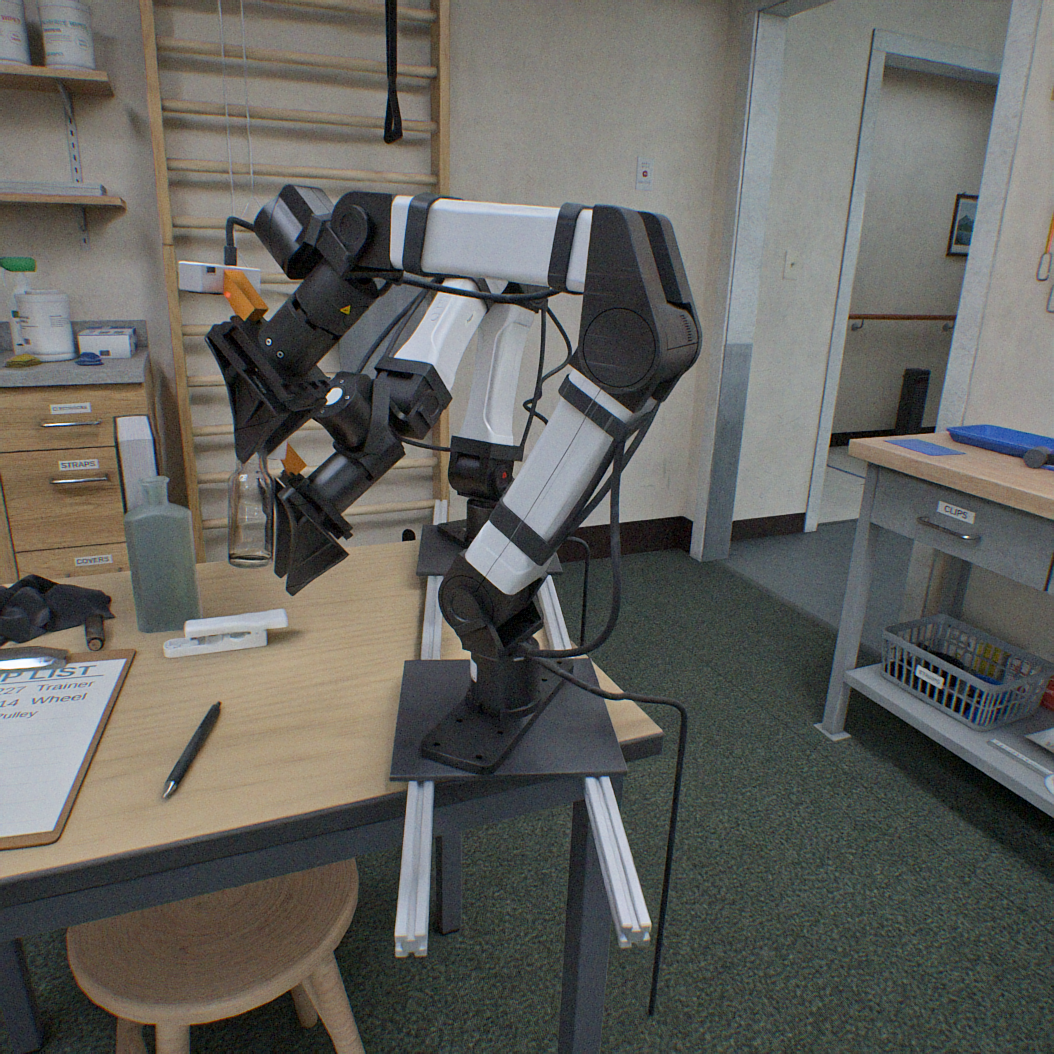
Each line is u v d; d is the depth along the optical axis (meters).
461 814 0.737
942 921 1.503
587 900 0.824
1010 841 1.722
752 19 2.690
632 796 1.844
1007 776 1.628
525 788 0.757
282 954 0.852
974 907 1.538
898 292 5.355
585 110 2.725
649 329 0.527
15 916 0.598
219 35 2.244
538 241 0.571
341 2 2.246
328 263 0.675
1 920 0.594
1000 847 1.703
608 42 2.683
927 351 5.626
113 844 0.587
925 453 1.763
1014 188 1.919
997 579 2.071
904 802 1.845
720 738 2.081
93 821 0.610
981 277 2.013
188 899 0.922
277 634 0.924
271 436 0.778
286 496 0.826
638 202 2.906
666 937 1.455
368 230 0.625
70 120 2.159
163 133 2.154
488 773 0.641
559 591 2.976
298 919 0.899
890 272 5.275
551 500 0.625
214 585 1.052
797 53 2.971
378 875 1.582
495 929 1.462
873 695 1.953
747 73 2.743
